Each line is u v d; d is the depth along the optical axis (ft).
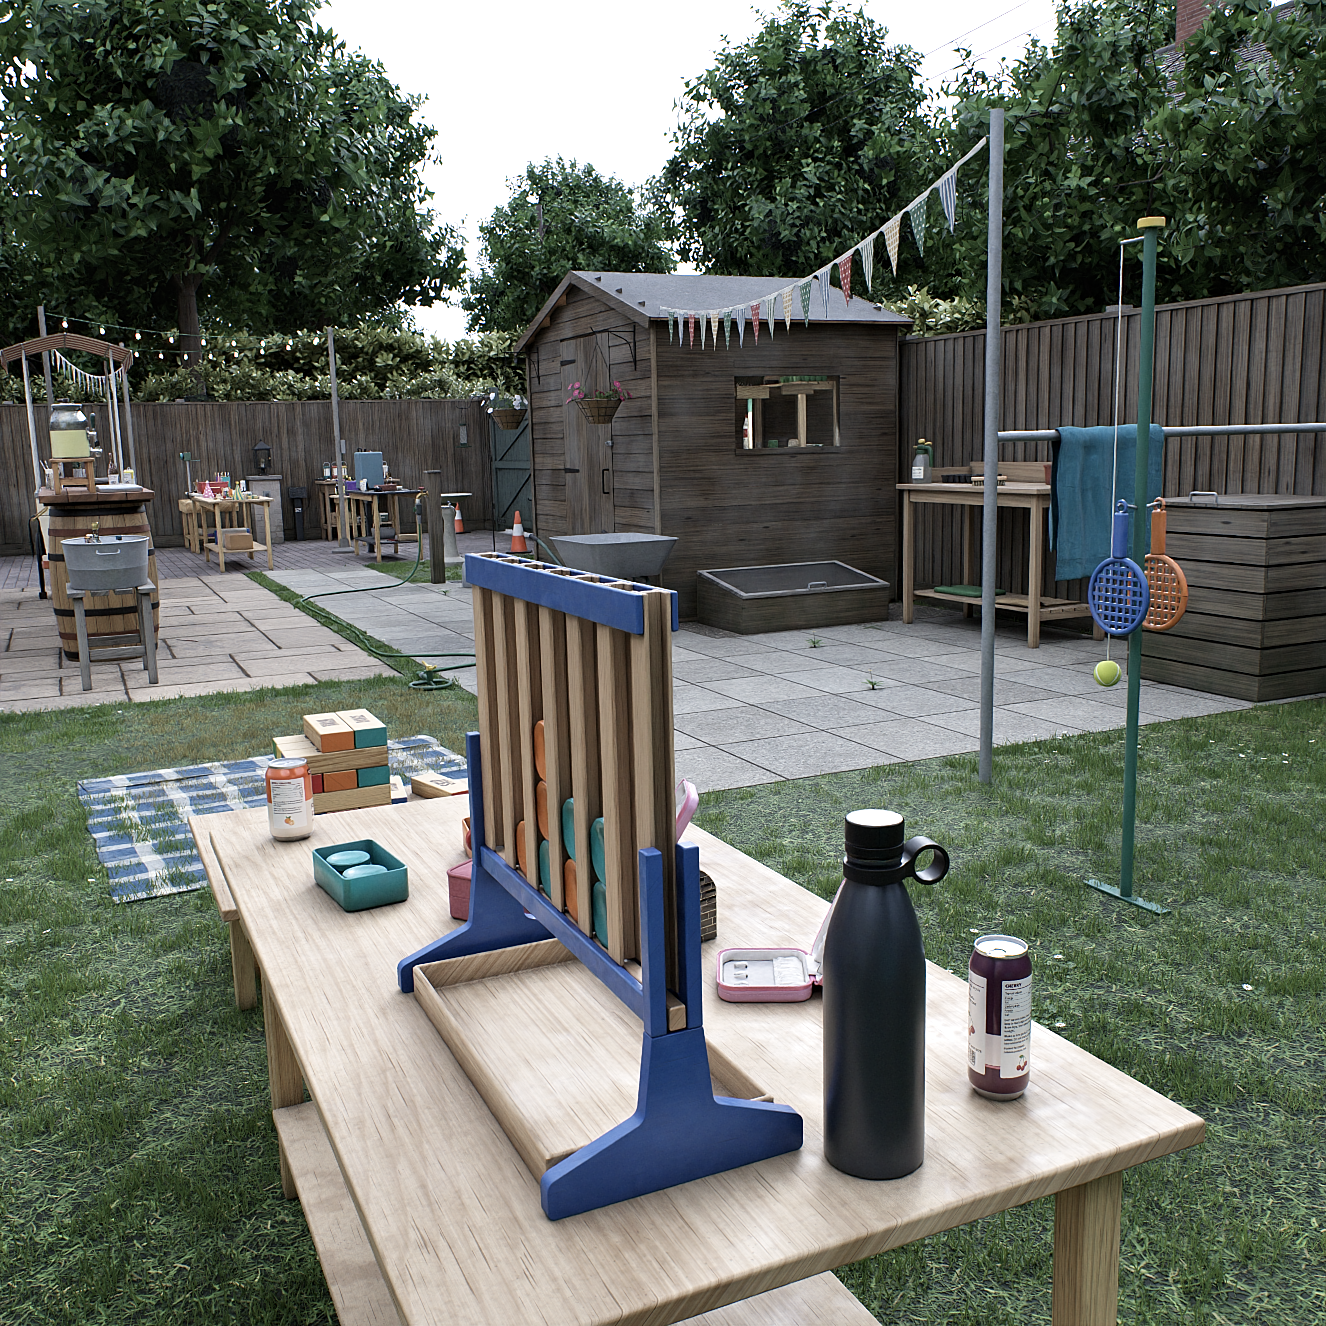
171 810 13.939
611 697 3.282
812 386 27.948
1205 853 11.640
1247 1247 6.053
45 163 49.481
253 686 20.884
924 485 24.955
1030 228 39.228
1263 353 20.258
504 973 4.519
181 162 52.521
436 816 6.551
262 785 14.851
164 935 10.340
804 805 13.496
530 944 4.550
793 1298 4.990
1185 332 21.627
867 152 78.074
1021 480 25.108
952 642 23.655
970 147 37.675
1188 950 9.408
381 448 56.165
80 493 23.804
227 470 53.603
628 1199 3.198
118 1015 8.865
